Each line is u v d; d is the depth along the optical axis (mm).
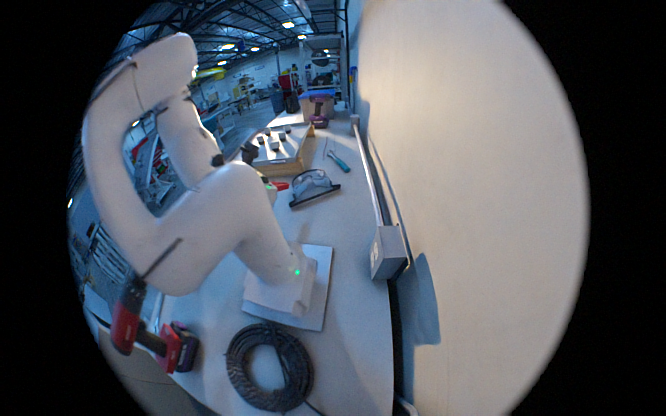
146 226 72
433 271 215
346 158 694
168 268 79
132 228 56
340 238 417
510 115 56
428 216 244
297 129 842
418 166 274
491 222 102
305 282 273
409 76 238
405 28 174
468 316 113
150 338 100
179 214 95
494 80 58
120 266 885
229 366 186
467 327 108
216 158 129
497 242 92
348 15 856
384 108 449
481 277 108
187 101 139
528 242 52
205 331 243
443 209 197
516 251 65
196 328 242
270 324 258
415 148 278
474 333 93
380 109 496
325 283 327
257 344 230
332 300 311
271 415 133
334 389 184
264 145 729
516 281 58
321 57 1343
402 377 224
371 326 266
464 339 105
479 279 111
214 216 113
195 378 148
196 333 233
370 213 468
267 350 237
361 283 332
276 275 228
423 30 127
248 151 275
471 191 135
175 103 120
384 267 276
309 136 904
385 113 446
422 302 235
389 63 322
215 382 160
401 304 333
